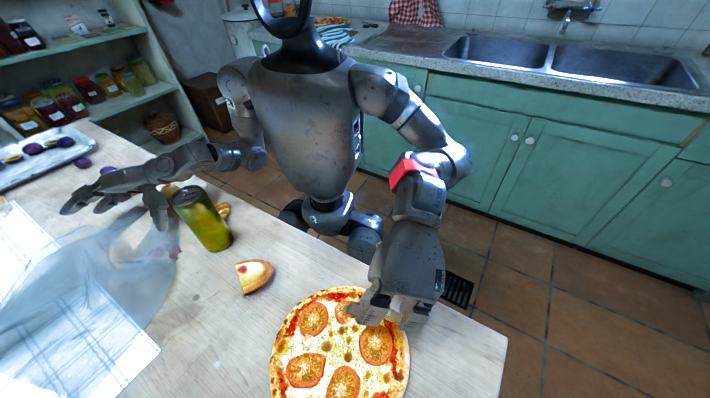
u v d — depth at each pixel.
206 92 2.146
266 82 0.458
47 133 0.827
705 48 1.105
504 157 1.271
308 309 0.410
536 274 1.350
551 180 1.230
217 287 0.458
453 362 0.366
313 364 0.357
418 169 0.335
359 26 1.622
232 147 0.579
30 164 0.738
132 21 1.751
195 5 2.176
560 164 1.166
